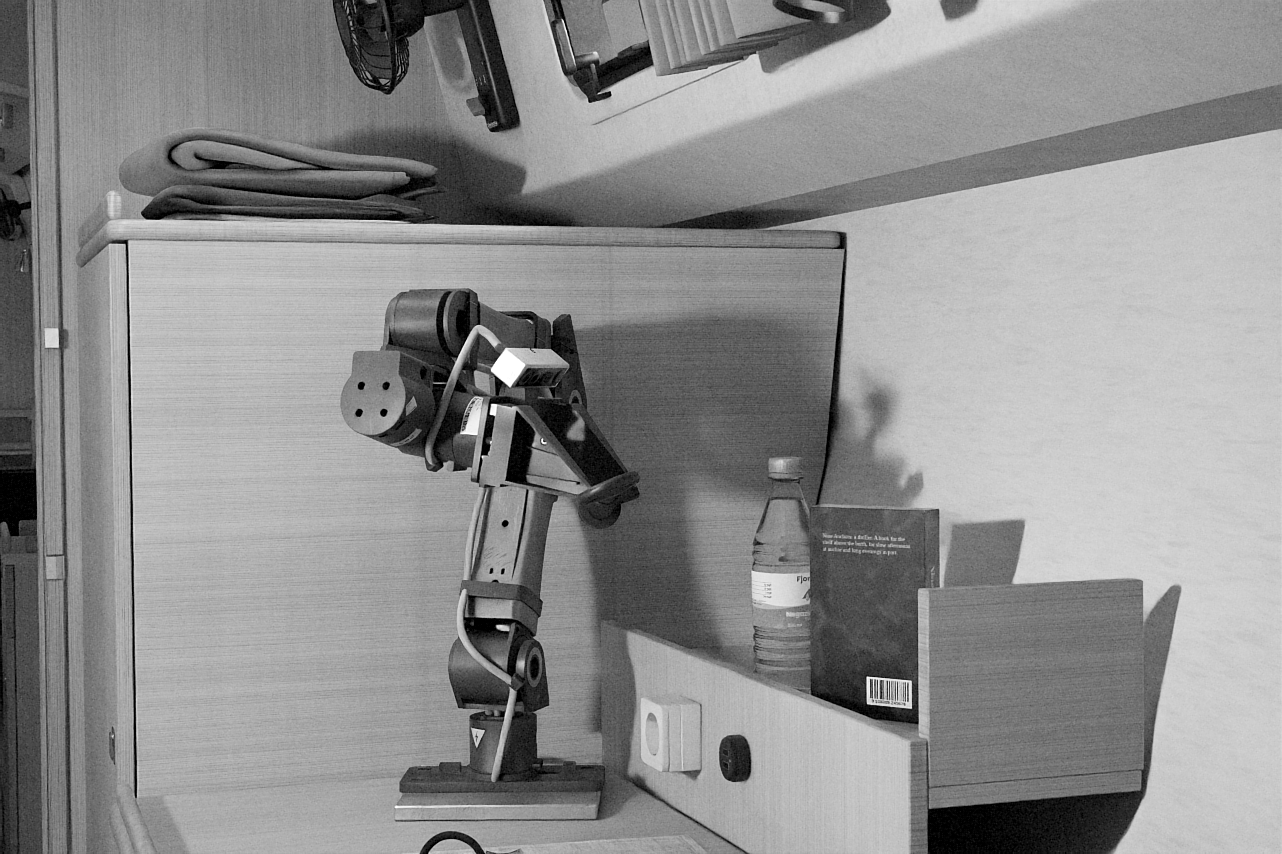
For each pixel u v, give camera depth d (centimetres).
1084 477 164.1
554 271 204.2
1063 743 143.4
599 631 206.8
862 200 200.1
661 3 148.7
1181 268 153.3
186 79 247.2
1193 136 146.3
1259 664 136.2
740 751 167.2
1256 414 143.1
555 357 170.7
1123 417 160.2
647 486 208.1
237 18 249.0
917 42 134.8
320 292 196.3
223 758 194.4
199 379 192.7
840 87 148.6
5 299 670.4
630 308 207.0
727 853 166.5
